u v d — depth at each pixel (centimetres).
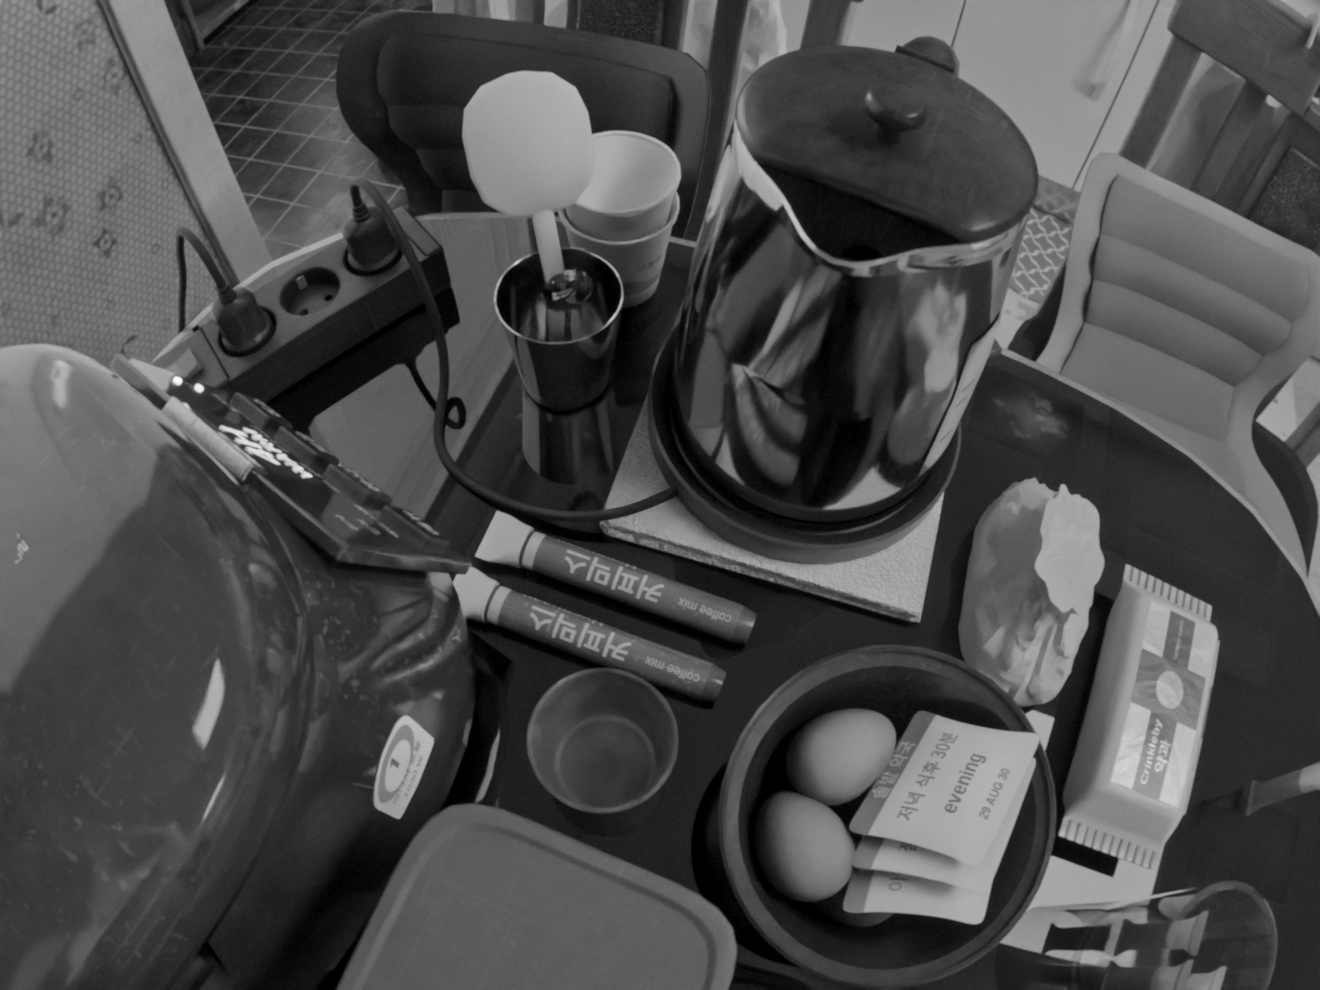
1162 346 74.6
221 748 21.9
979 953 32.5
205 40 189.6
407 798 34.0
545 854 24.8
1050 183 148.4
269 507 29.9
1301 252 62.5
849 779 37.1
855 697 40.6
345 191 159.3
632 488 49.5
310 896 28.4
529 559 47.3
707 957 23.5
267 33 188.3
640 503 48.1
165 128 76.0
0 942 17.8
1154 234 67.5
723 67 64.8
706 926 23.7
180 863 20.7
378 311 53.9
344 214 156.5
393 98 66.4
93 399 25.7
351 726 28.2
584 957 23.5
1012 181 29.2
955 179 28.8
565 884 24.4
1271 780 40.0
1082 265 71.1
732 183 32.3
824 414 37.2
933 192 28.6
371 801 30.6
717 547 48.1
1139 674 41.1
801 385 36.1
